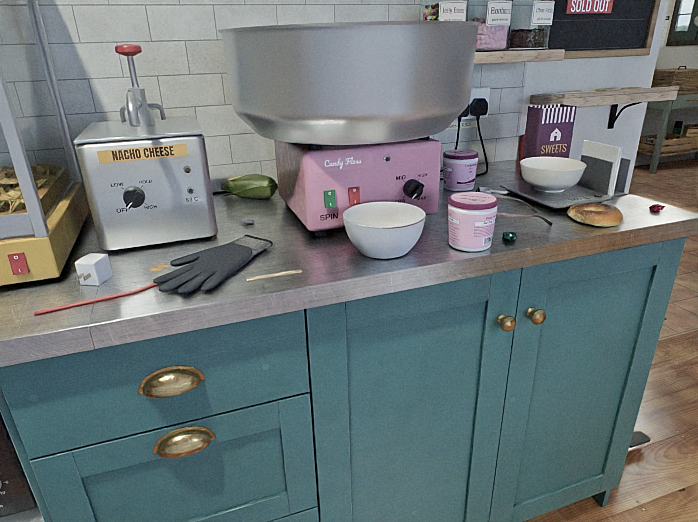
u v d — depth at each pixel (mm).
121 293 765
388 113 810
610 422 1271
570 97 1402
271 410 882
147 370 771
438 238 962
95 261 794
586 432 1252
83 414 763
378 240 832
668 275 1112
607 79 1602
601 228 988
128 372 762
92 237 1020
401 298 884
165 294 770
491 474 1172
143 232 925
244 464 918
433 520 1178
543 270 976
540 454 1222
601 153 1187
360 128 827
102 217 891
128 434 803
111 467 816
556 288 1018
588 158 1222
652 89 1489
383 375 950
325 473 987
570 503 1341
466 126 1485
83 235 1033
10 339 660
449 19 1202
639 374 1220
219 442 871
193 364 794
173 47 1150
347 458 991
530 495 1276
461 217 869
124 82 1143
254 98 857
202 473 894
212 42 1173
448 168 1251
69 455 782
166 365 779
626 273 1073
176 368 784
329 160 909
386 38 759
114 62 1122
